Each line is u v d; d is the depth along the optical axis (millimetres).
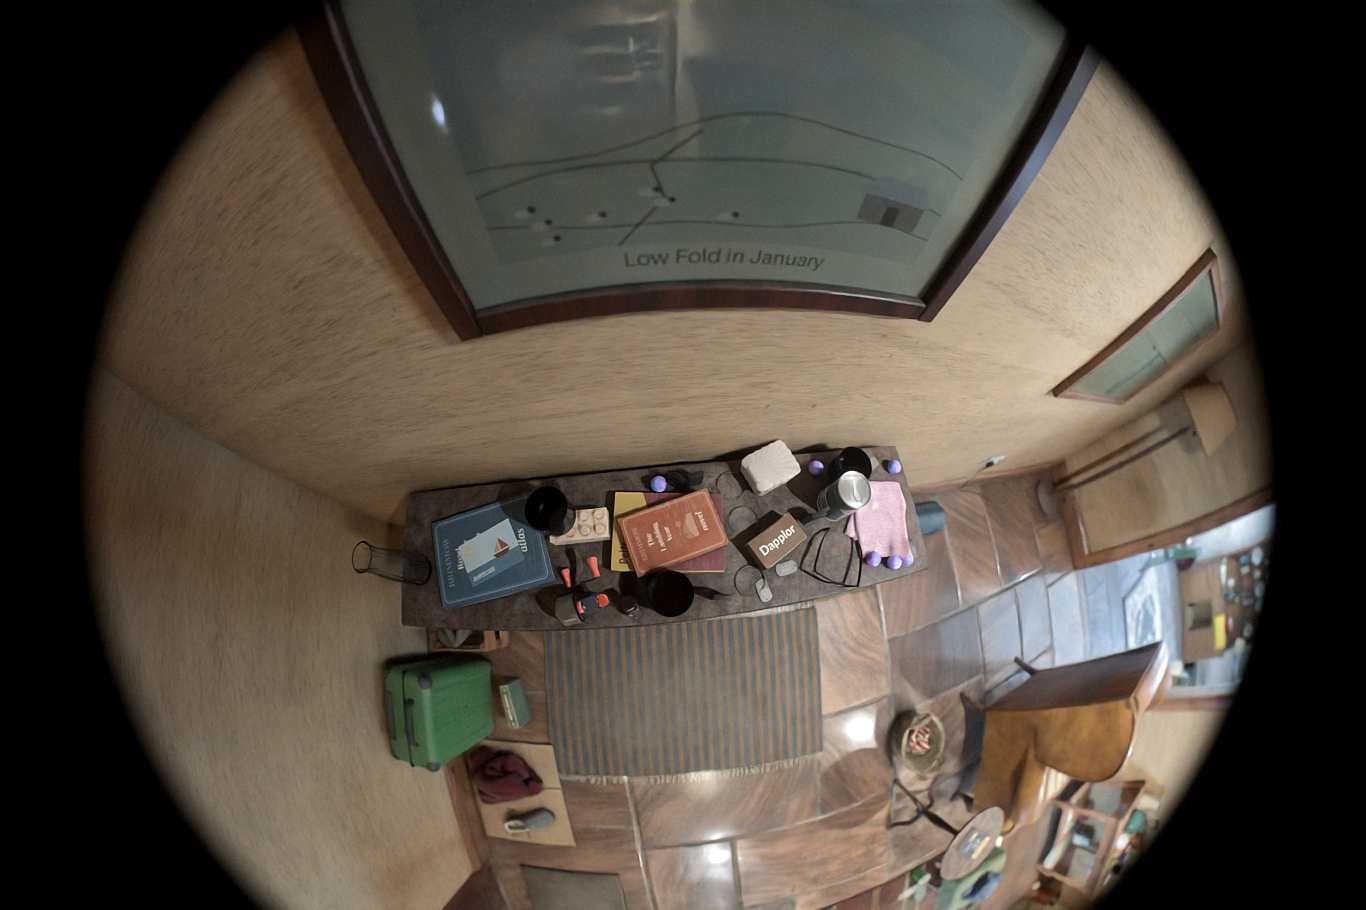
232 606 325
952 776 1035
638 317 384
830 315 400
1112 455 1113
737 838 1006
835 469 745
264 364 252
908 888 728
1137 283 182
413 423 502
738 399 590
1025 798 523
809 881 862
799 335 438
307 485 634
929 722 1121
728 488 771
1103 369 446
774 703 1261
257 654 360
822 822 1016
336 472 605
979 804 767
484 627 641
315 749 414
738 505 757
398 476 690
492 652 1307
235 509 386
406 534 704
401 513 961
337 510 784
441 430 543
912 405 660
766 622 1394
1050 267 248
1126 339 305
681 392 551
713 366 494
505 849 908
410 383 407
